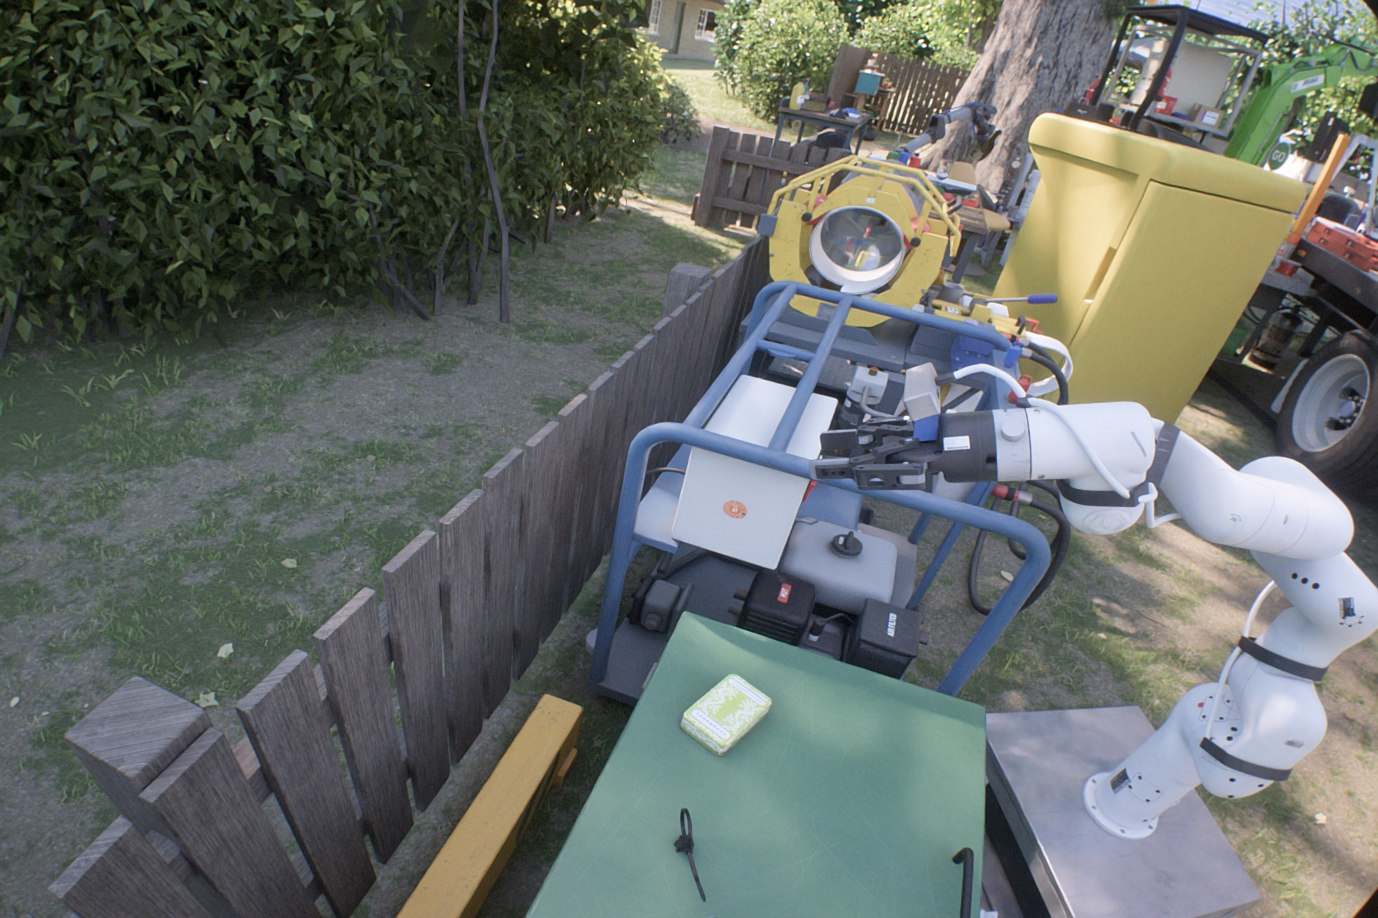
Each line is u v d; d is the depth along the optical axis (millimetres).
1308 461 2885
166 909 596
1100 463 604
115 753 560
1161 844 1006
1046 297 2038
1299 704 754
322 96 2322
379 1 2203
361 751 907
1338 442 2734
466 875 1020
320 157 2246
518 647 1417
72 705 1264
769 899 748
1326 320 3082
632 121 4047
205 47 2624
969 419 656
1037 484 1553
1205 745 845
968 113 3542
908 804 874
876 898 762
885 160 2800
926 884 783
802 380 1248
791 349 1359
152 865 565
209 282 2420
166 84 2135
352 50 2119
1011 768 1107
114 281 2334
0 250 2022
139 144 2140
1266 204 2355
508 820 1107
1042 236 2712
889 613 1263
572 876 741
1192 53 5222
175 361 2404
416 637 950
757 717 933
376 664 870
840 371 3045
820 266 2235
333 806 871
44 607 1455
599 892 730
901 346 2196
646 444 1064
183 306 2576
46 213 1985
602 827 796
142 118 1768
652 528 1211
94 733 571
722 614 1656
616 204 4480
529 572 1303
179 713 606
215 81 1955
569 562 1572
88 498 1773
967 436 646
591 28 3492
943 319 1639
